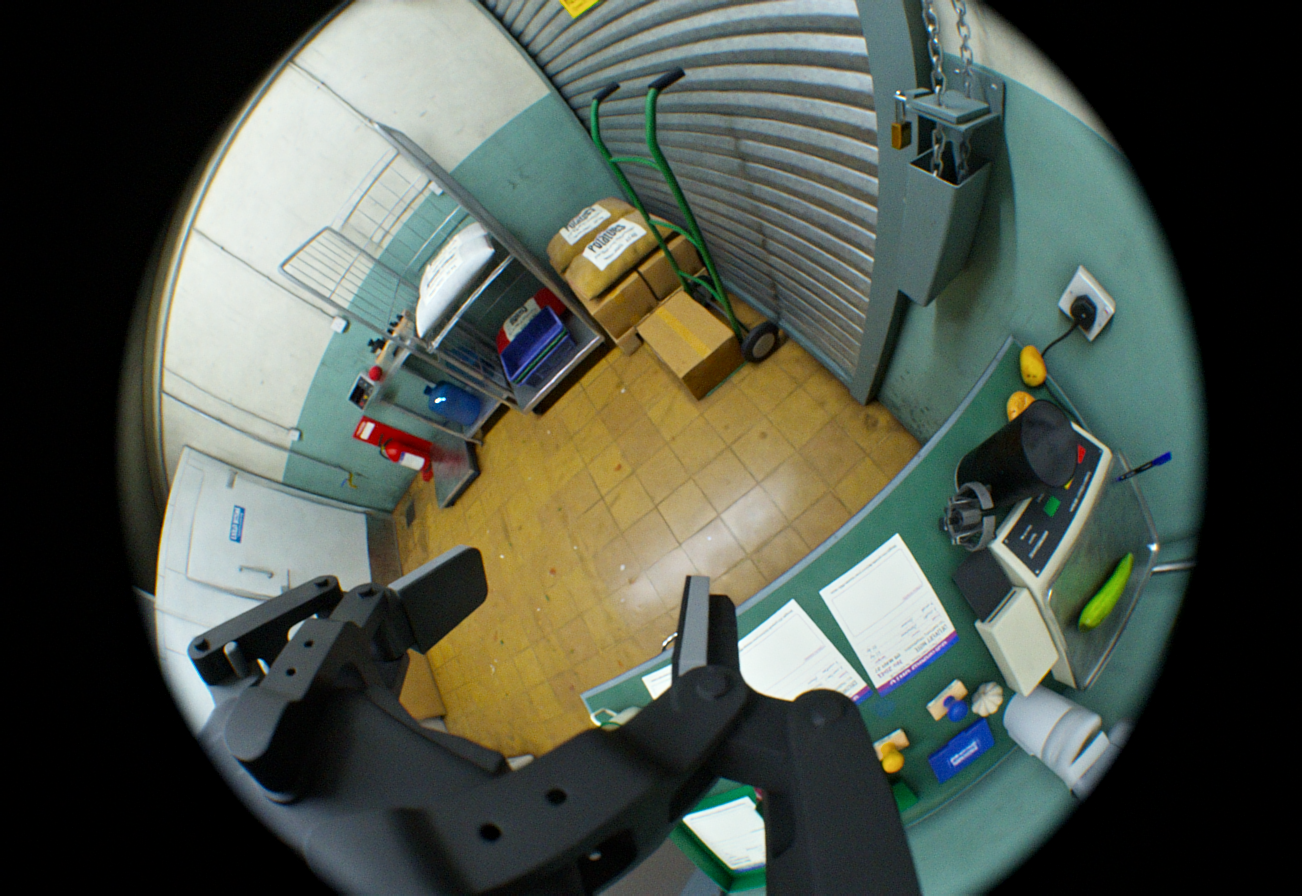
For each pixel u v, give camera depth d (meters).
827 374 1.237
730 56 0.342
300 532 1.412
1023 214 0.194
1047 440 0.215
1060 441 0.190
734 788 0.353
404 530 2.286
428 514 2.147
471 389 2.065
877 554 0.401
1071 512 0.207
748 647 0.437
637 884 0.325
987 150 0.168
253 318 0.738
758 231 0.925
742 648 0.440
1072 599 0.161
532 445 1.815
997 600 0.266
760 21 0.213
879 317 0.698
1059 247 0.163
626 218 1.328
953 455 0.385
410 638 0.064
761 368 1.370
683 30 0.317
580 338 1.669
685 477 1.370
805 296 1.009
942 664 0.300
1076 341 0.219
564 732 1.208
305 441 1.473
